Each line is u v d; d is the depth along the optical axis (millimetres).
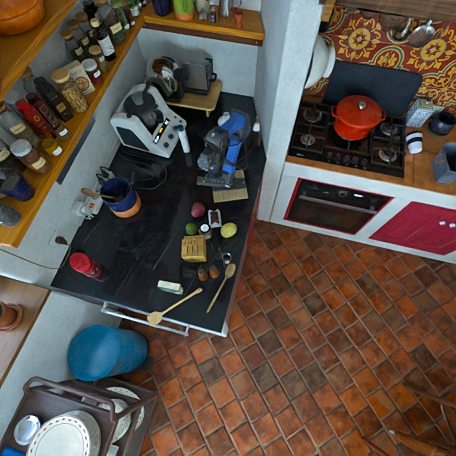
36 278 1276
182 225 1497
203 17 1365
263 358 2021
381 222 2011
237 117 1212
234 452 1798
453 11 838
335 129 1683
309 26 980
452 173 1474
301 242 2389
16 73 781
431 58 1486
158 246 1449
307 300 2188
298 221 2342
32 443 1088
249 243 2389
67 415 1123
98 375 1462
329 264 2312
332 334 2085
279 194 2020
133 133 1549
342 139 1722
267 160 1706
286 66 1134
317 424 1856
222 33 1378
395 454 1788
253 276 2270
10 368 1141
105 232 1484
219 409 1899
